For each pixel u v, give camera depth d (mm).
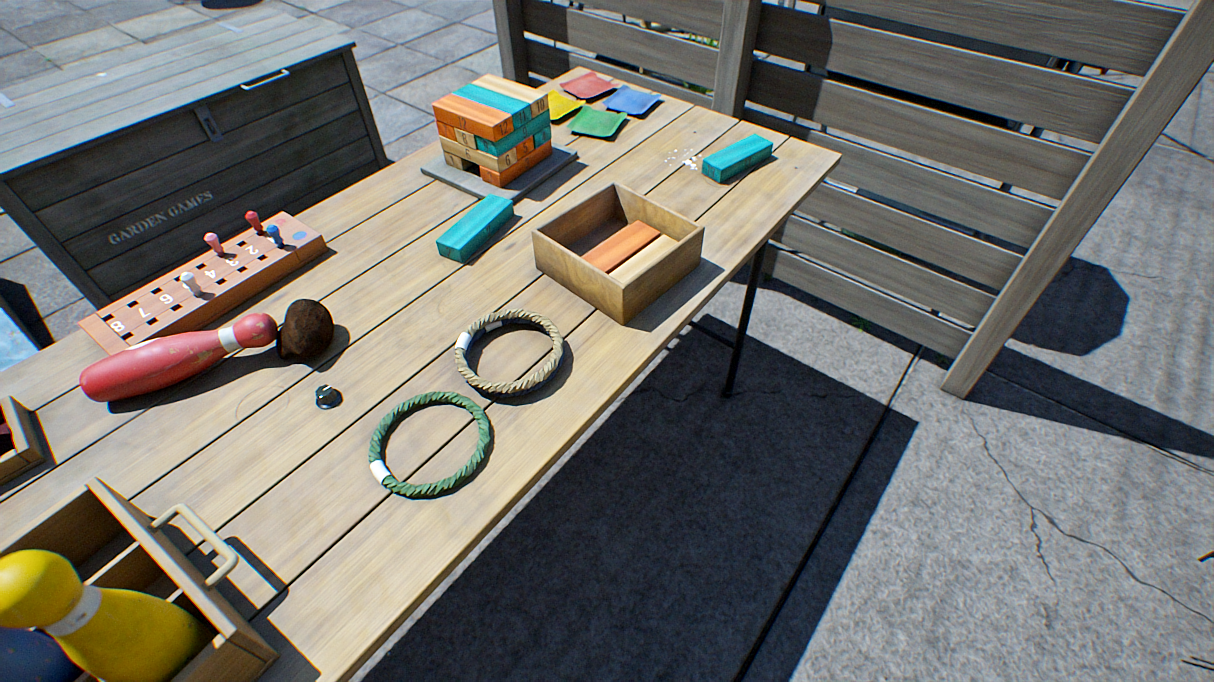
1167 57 974
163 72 1828
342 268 919
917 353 1767
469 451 689
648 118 1244
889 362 1738
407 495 642
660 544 1368
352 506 643
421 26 3668
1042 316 1862
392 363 784
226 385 761
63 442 704
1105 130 1140
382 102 2947
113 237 1700
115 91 1738
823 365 1733
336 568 596
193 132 1742
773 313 1884
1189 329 1816
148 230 1765
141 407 738
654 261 805
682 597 1287
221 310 844
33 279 2045
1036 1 1092
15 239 2206
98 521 589
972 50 1210
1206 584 1288
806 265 1798
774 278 2000
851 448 1538
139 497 653
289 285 894
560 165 1101
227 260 883
